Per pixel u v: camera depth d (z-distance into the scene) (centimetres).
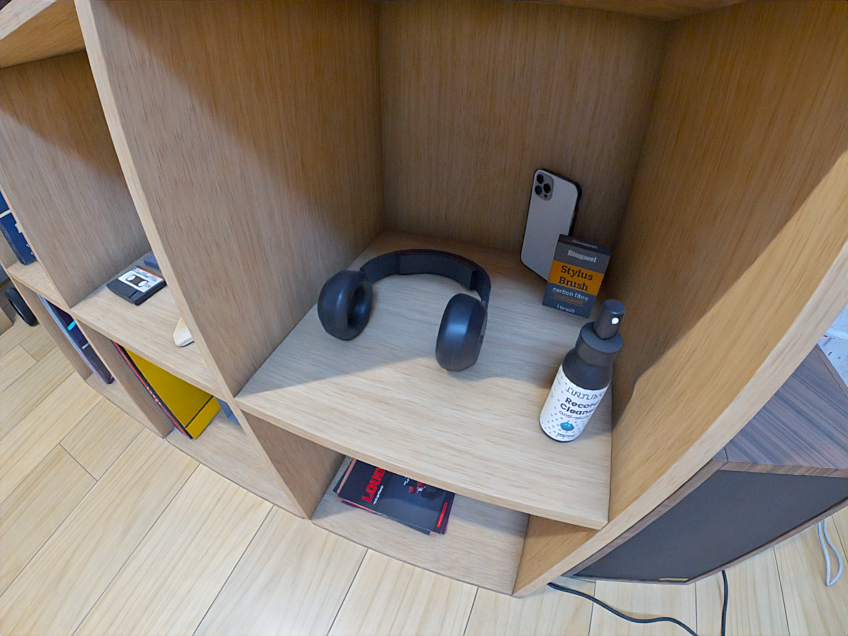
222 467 62.8
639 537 35.2
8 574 39.9
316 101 35.0
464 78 42.6
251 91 26.5
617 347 23.5
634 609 43.6
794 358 11.4
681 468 17.6
